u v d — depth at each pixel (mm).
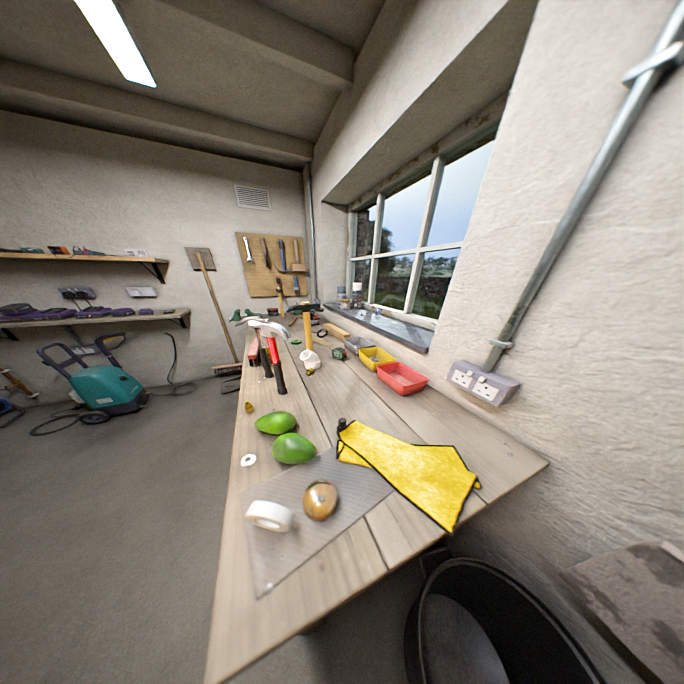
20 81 783
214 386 1915
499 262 427
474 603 613
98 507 922
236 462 405
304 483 365
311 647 584
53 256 1083
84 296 1342
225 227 1485
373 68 641
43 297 1314
